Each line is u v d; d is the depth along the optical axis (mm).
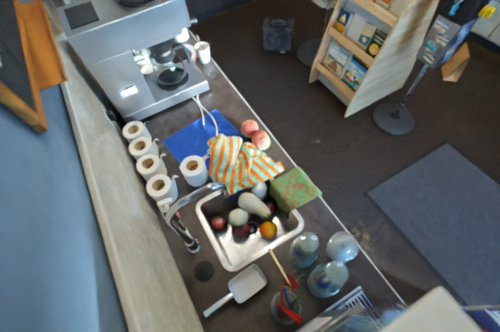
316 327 600
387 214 1923
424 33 2000
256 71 2782
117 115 1368
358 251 960
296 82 2666
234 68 2826
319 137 2311
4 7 600
